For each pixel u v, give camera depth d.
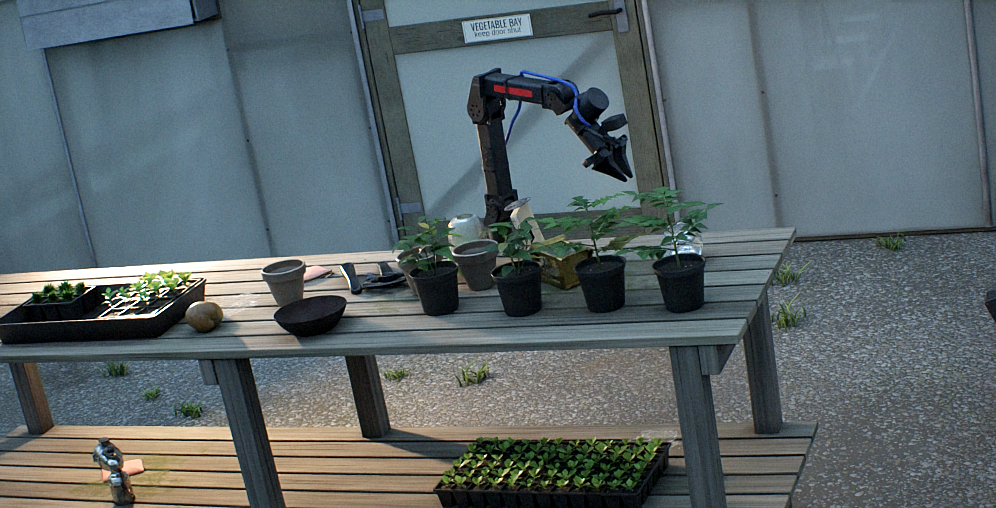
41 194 7.325
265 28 6.559
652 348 5.225
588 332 3.248
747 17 5.791
